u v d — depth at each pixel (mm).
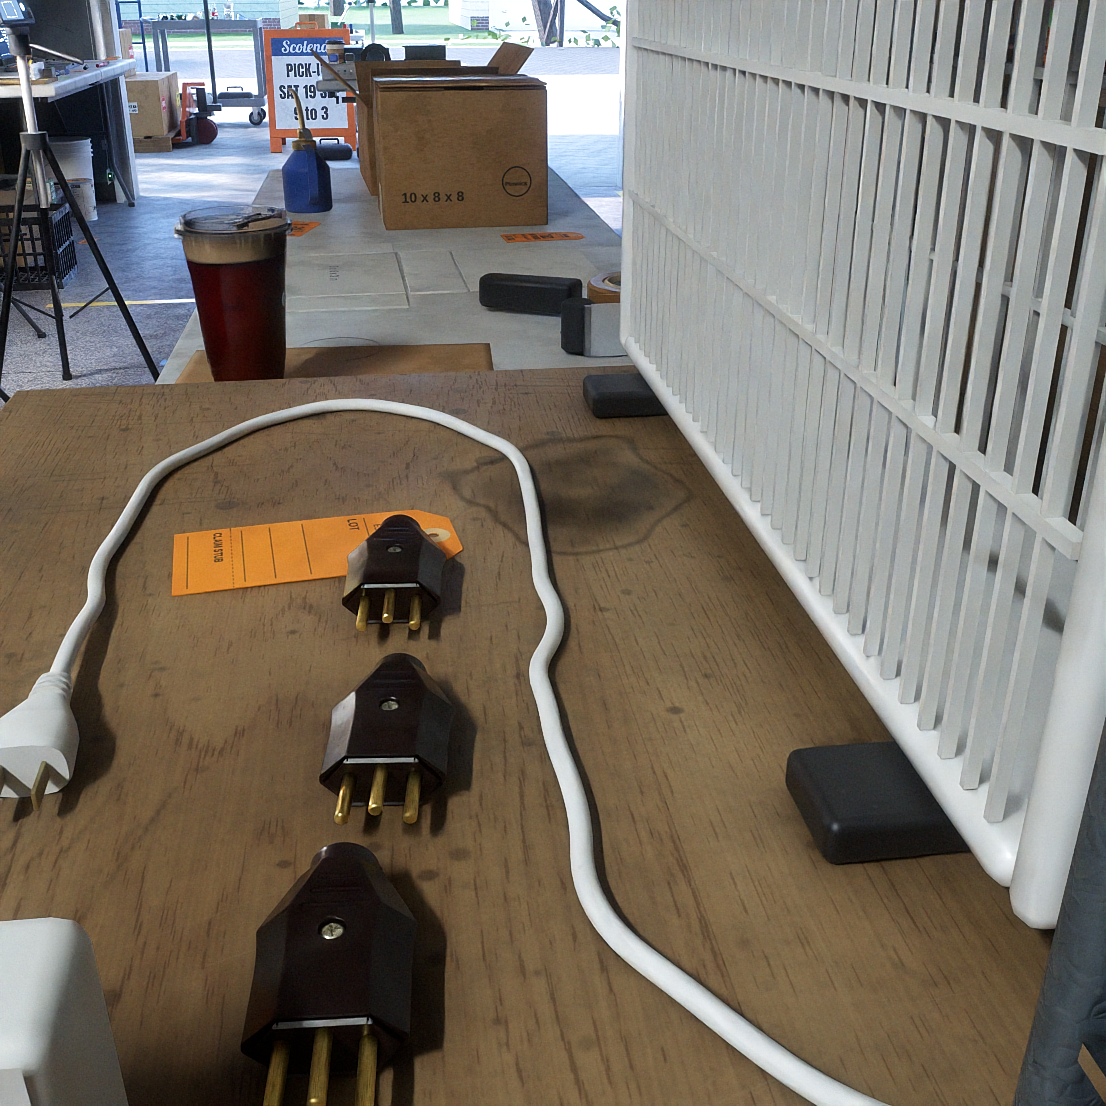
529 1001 288
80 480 588
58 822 348
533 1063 271
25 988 200
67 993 204
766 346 464
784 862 334
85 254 5302
